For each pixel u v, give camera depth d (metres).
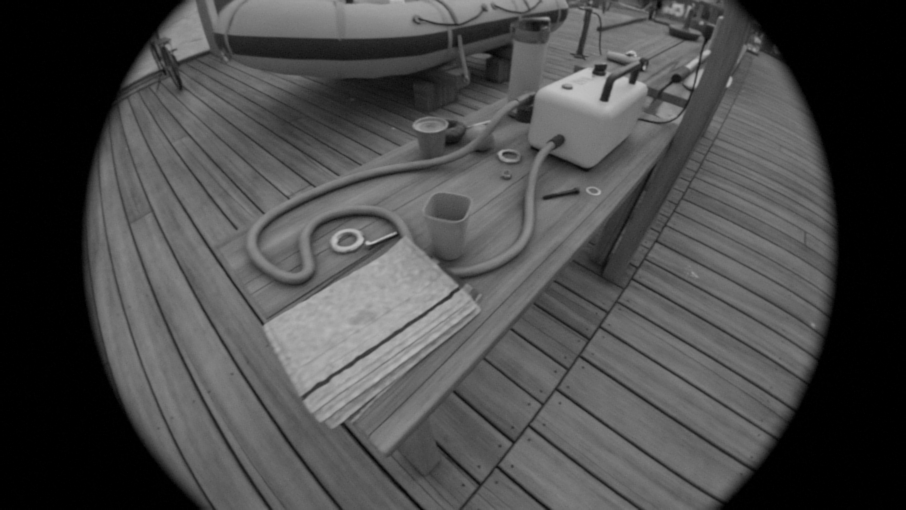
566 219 0.592
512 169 0.704
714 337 1.081
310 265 0.489
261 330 1.094
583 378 0.993
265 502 0.747
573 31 4.319
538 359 1.038
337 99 2.480
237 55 1.577
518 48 0.744
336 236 0.544
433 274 0.460
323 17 1.486
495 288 0.483
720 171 1.846
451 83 2.111
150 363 0.979
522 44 0.730
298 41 1.486
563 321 1.139
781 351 1.025
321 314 0.423
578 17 5.170
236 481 0.763
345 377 0.365
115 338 1.027
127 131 2.291
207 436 0.838
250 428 0.867
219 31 1.533
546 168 0.708
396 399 0.371
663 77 1.075
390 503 0.758
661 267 1.317
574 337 1.092
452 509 0.751
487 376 1.000
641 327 1.117
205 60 3.597
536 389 0.971
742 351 1.037
